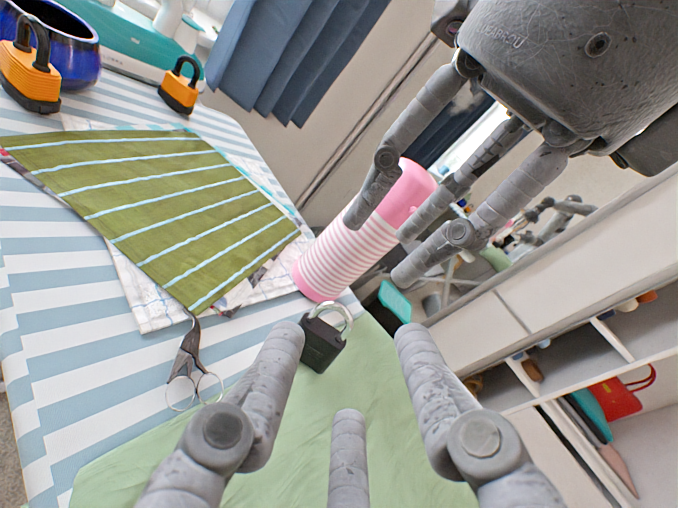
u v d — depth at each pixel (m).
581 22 0.080
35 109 0.250
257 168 0.461
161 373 0.194
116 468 0.148
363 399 0.293
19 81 0.236
